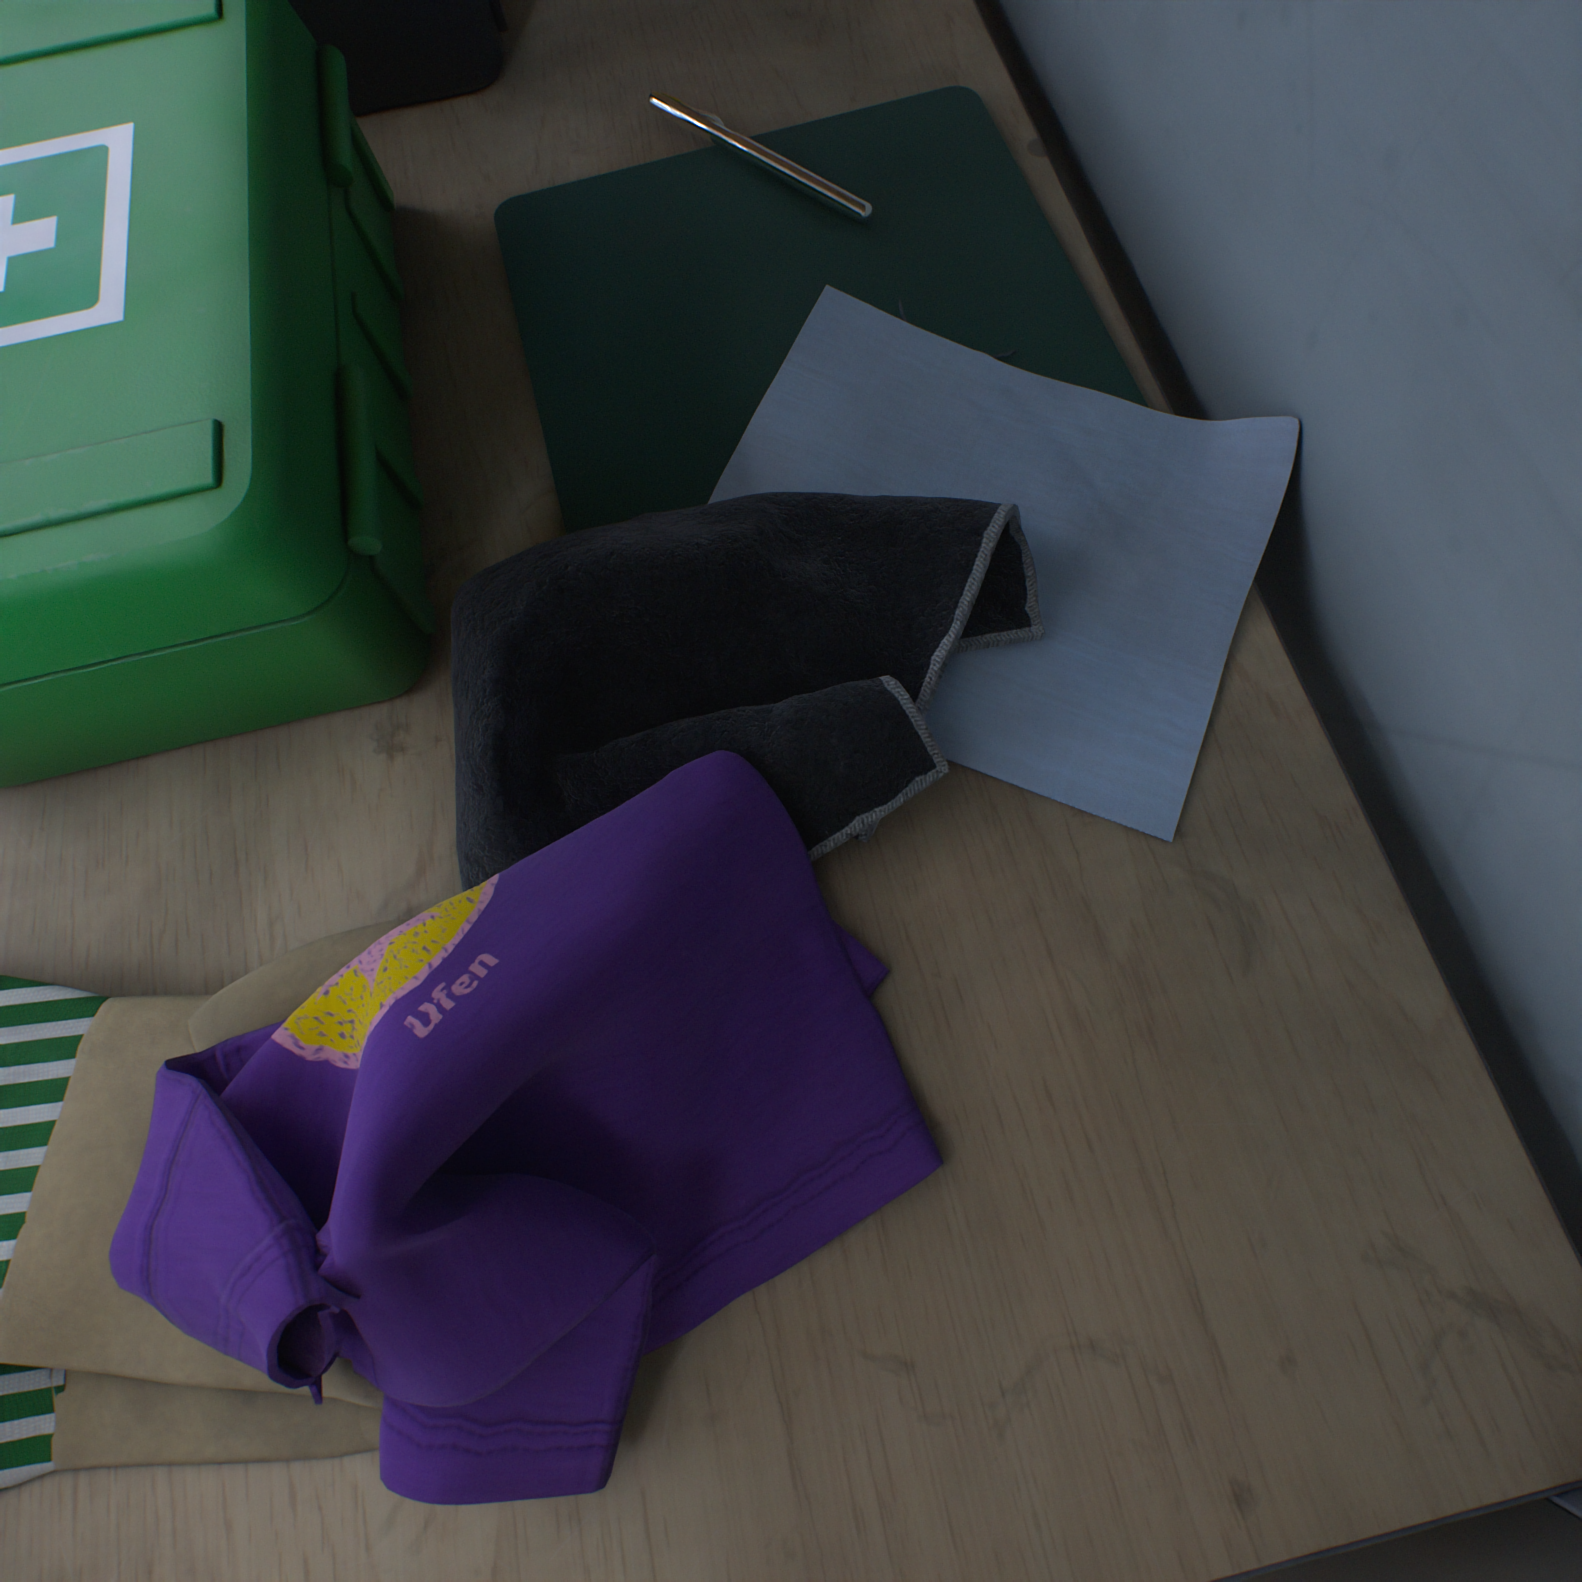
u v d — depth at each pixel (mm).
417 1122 194
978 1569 225
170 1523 237
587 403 356
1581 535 218
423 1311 193
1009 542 314
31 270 264
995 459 335
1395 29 236
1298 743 296
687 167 400
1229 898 280
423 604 305
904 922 282
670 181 398
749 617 290
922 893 285
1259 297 315
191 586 234
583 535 283
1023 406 343
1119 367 349
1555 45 197
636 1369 225
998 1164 257
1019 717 302
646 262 381
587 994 217
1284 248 297
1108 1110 260
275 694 291
